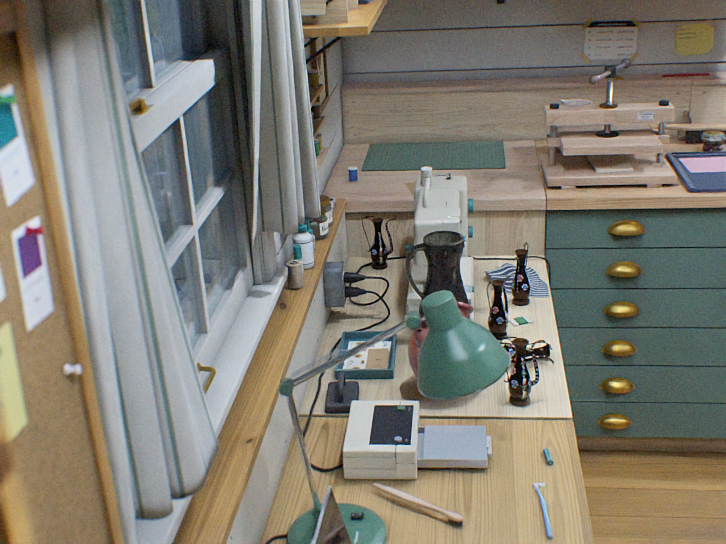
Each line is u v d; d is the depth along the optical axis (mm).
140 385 1046
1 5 749
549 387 2072
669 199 2669
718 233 2718
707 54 3174
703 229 2719
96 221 965
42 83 842
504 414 1983
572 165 2851
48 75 849
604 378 2941
